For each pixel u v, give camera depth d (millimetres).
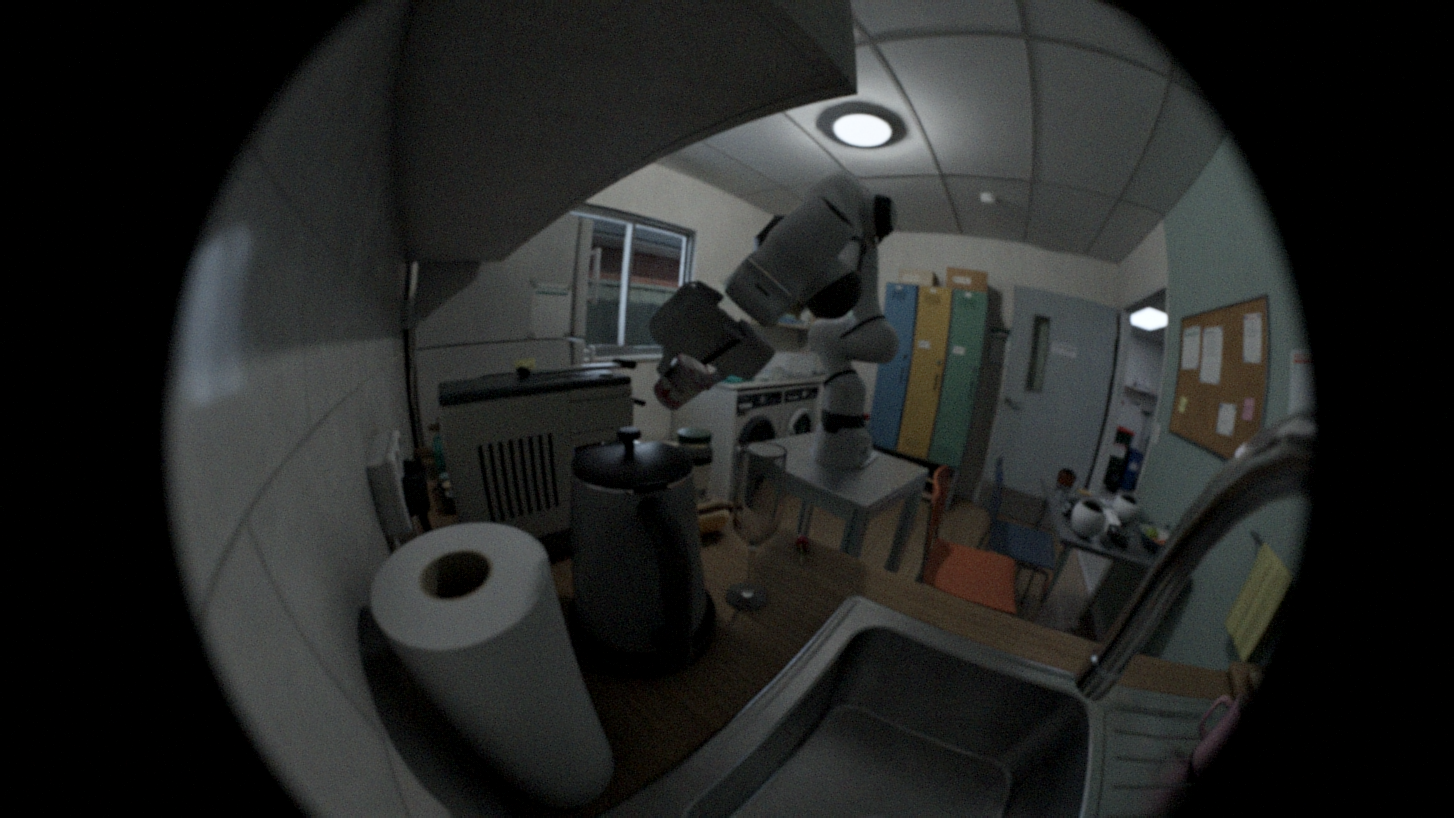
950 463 2600
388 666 96
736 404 2376
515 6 63
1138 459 2964
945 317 2428
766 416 2694
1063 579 1615
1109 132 472
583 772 152
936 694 344
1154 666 173
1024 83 545
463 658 92
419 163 210
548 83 161
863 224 685
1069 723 197
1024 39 322
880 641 398
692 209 2341
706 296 406
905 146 1399
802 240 373
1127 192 741
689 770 207
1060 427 2161
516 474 405
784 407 2862
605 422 493
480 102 155
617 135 274
